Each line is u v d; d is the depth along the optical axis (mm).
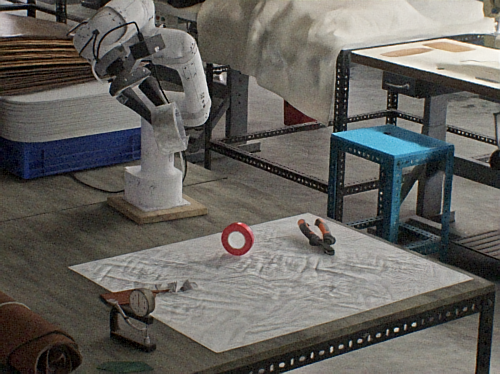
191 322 2655
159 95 2920
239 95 6610
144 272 2916
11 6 9762
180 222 3254
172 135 2825
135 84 2904
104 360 2475
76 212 3307
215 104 7511
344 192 5644
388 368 4308
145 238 3134
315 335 2613
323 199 6030
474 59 5300
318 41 5537
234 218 3295
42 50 3526
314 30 5585
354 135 5067
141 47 2822
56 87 3646
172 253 3038
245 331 2620
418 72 5106
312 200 6011
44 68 3547
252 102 7816
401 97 8045
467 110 7766
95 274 2896
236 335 2599
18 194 3436
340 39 5467
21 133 3500
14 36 3472
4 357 2398
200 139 6537
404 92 5198
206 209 3316
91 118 3588
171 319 2667
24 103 3476
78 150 3640
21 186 3504
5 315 2449
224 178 3631
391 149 4887
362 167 6552
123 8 2904
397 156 4821
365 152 4939
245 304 2754
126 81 2862
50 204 3364
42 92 3584
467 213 5893
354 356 4389
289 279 2899
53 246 3065
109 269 2928
